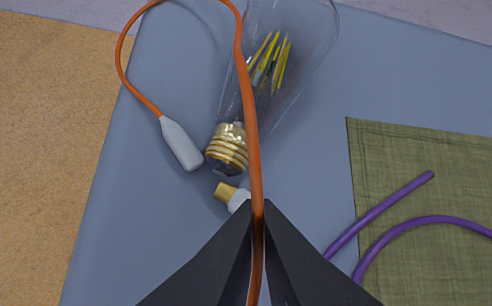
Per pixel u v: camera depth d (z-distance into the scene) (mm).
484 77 317
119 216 213
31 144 744
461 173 270
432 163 268
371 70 293
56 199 713
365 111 276
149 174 226
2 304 626
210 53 269
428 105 291
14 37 830
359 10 322
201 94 254
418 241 242
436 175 265
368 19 315
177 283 80
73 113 787
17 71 799
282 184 240
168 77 254
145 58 259
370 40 306
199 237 217
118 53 263
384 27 315
